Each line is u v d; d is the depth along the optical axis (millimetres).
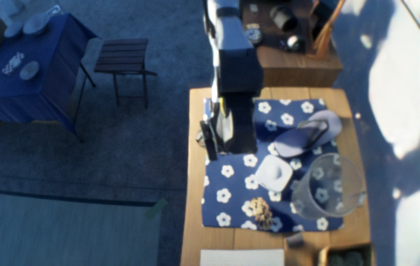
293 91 786
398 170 512
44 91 1266
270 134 757
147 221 1488
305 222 611
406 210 457
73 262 1514
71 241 1581
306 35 774
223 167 768
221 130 498
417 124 438
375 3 562
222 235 684
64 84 1432
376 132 653
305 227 605
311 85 822
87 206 1653
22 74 1289
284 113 767
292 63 767
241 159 758
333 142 666
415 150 436
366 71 713
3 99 1340
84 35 1631
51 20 1506
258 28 875
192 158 815
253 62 368
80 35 1588
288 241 585
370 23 624
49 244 1617
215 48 595
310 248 576
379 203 607
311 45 752
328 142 673
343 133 664
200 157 807
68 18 1469
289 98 781
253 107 390
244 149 414
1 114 1511
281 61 785
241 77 374
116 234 1513
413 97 441
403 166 486
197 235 708
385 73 562
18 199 1848
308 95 760
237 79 378
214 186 752
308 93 763
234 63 379
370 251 455
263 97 817
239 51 397
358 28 695
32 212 1762
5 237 1744
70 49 1501
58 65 1372
